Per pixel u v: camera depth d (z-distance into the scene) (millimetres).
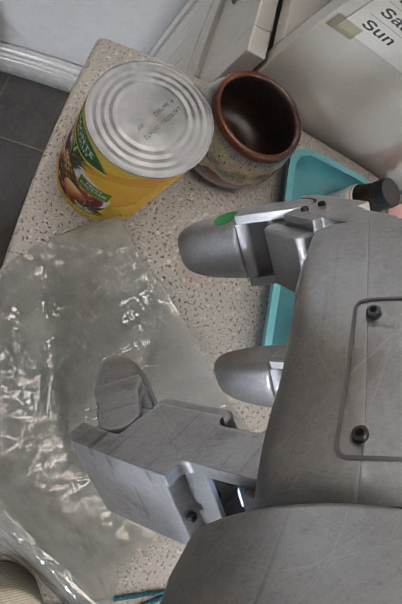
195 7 684
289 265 142
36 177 314
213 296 367
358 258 91
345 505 50
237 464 89
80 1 808
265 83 326
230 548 51
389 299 77
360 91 341
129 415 116
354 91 344
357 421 65
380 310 75
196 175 368
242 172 329
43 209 315
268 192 396
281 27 337
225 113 374
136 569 322
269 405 190
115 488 110
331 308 82
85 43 965
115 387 132
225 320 370
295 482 63
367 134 399
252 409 375
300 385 76
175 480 94
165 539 335
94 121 231
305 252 133
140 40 931
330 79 339
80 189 287
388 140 396
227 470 88
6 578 250
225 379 199
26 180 1119
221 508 97
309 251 106
